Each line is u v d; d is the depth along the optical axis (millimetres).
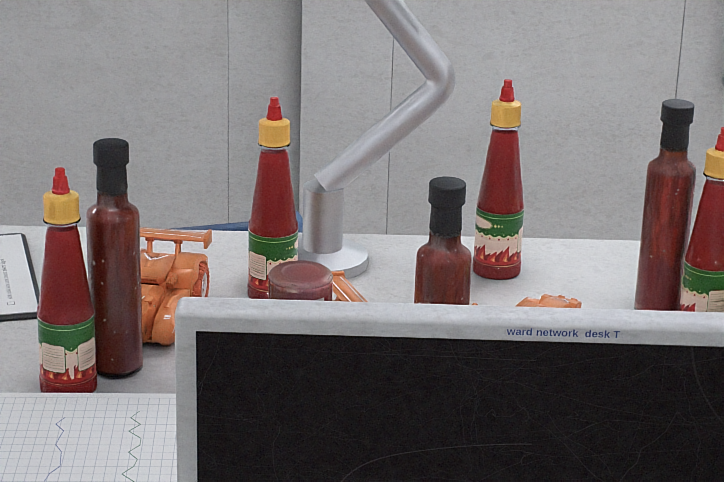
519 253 1895
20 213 3447
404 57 3277
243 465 1143
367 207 3391
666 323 1105
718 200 1719
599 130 3333
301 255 1897
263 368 1116
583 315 1111
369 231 3410
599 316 1111
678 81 3296
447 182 1513
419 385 1119
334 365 1115
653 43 3268
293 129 3381
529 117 3322
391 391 1121
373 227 3407
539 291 1868
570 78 3293
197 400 1126
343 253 1903
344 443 1136
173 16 3296
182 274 1774
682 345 1107
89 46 3318
